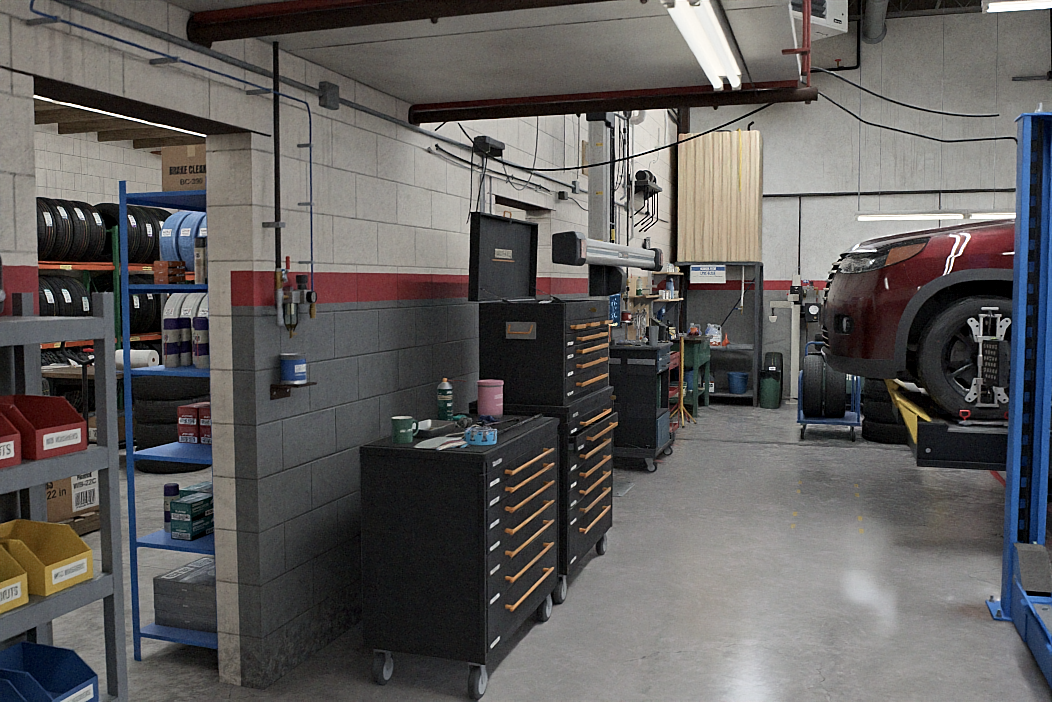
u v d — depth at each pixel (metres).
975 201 11.334
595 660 3.758
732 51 3.334
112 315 2.260
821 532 5.691
